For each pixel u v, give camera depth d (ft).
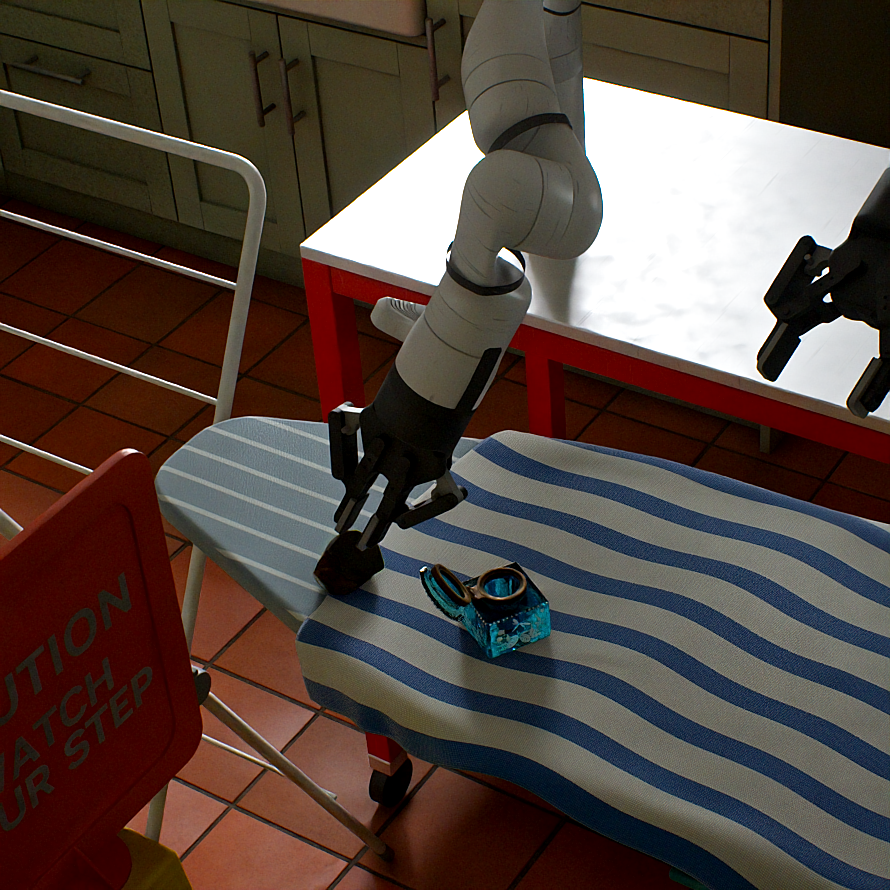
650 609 5.458
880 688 5.154
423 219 7.254
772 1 9.106
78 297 12.341
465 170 7.509
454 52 10.323
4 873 3.968
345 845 8.692
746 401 6.403
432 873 8.530
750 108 9.489
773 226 7.041
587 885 8.415
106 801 4.192
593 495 5.862
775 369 4.658
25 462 11.046
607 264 6.927
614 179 7.377
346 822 8.133
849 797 4.871
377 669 5.335
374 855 8.634
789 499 5.773
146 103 11.858
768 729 5.069
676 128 7.643
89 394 11.514
